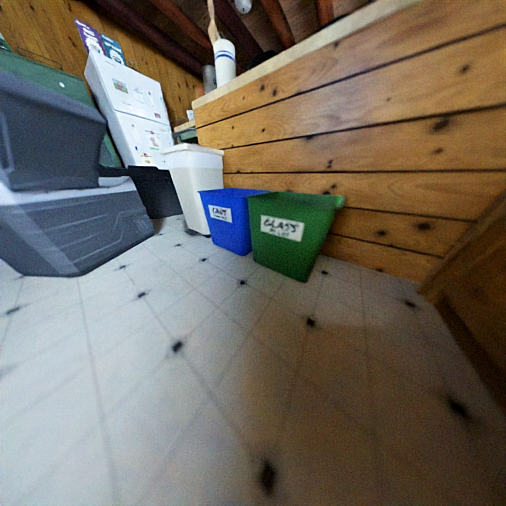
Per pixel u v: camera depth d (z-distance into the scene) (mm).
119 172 1163
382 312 481
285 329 426
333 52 482
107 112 1853
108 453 235
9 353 366
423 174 474
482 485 212
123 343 389
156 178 1347
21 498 202
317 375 328
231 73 759
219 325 437
